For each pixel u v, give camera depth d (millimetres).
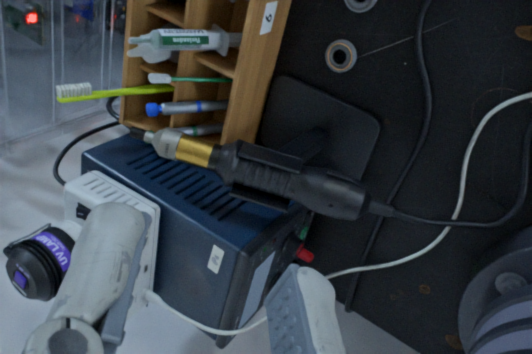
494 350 369
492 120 449
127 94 534
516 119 438
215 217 481
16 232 789
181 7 525
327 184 427
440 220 445
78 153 993
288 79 528
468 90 450
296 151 475
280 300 126
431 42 451
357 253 580
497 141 453
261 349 713
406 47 464
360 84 501
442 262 527
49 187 892
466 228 499
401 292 568
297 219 525
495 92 439
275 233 483
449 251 518
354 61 491
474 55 437
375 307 596
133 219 109
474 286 466
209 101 539
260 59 509
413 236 533
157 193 491
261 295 545
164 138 439
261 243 464
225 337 505
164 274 522
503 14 414
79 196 470
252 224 486
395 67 476
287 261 575
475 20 426
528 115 432
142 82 557
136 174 509
